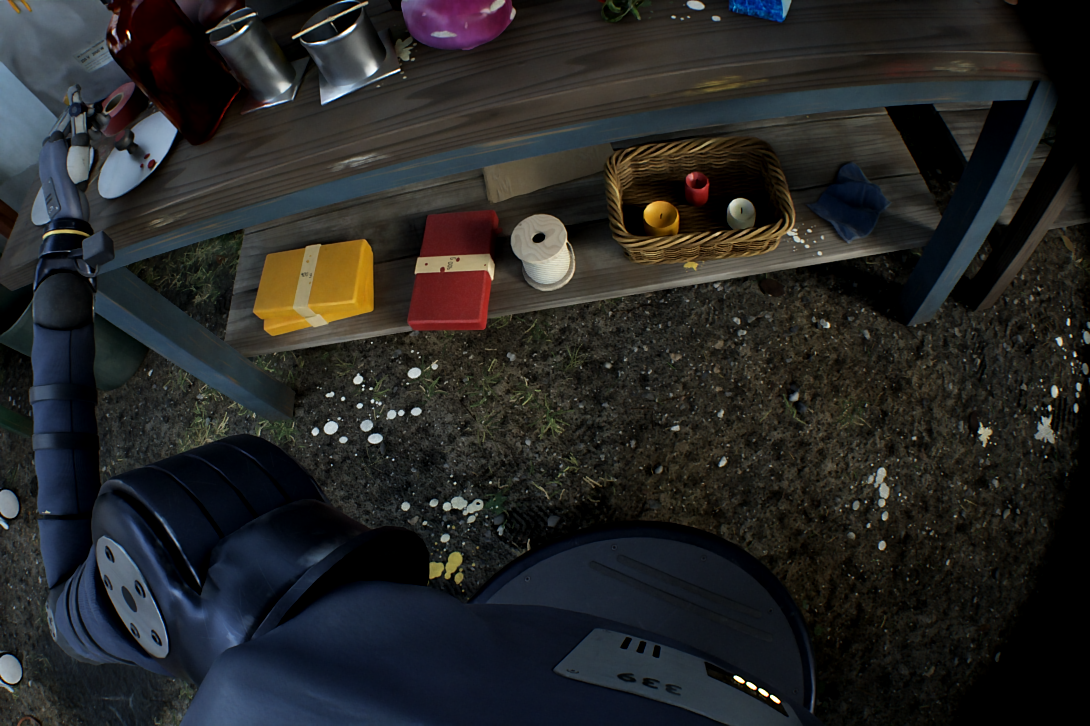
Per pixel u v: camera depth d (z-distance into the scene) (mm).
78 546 452
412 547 259
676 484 951
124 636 252
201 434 1352
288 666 149
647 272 929
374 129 512
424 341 1254
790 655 555
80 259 537
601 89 451
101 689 1120
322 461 1210
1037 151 698
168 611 204
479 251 1018
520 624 269
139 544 209
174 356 1000
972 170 566
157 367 1507
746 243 842
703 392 1004
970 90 410
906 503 763
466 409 1154
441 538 1053
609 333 1120
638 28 465
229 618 190
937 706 564
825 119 929
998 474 690
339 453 1205
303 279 1081
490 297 1010
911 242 768
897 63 371
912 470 781
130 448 1417
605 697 166
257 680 143
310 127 547
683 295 1098
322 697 137
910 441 804
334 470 1191
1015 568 597
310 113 558
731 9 437
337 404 1259
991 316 808
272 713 136
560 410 1088
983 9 340
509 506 1040
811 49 393
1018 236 634
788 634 569
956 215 640
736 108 503
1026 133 426
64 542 445
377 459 1164
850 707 647
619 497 978
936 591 667
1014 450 689
